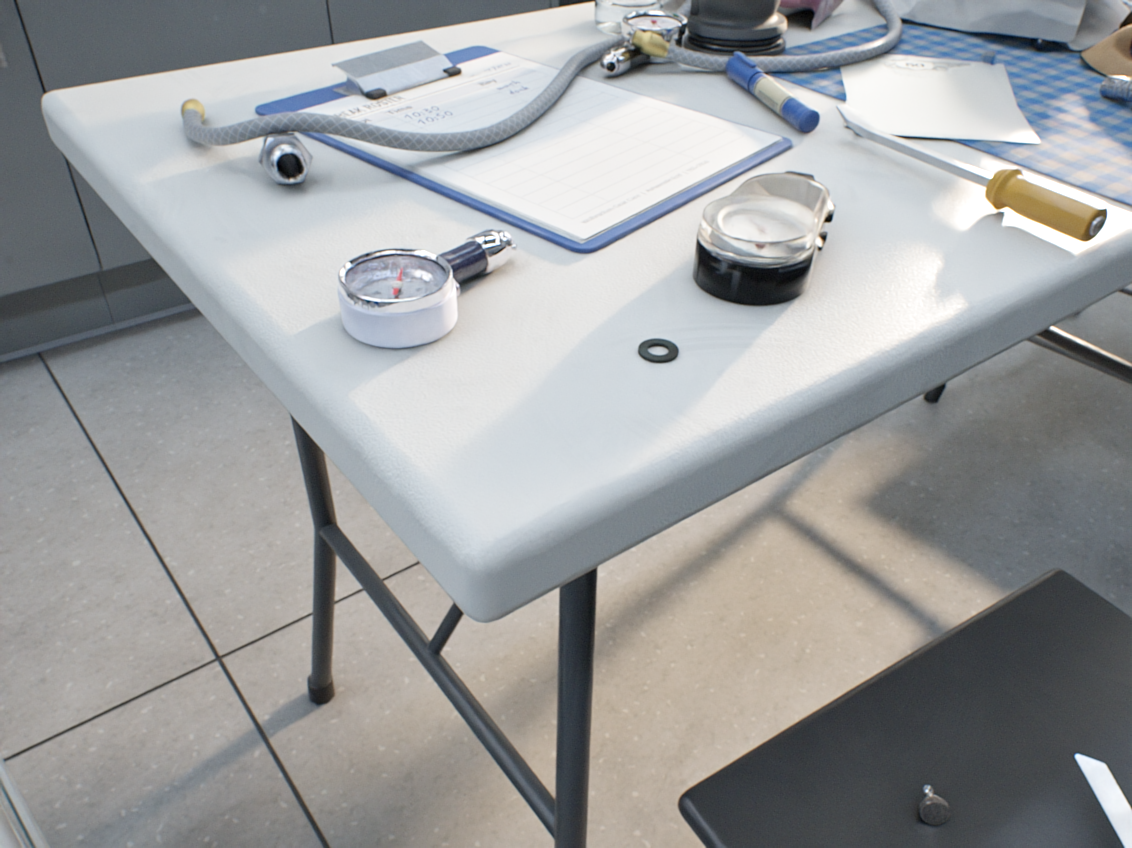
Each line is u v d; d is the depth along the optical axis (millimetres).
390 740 1143
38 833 766
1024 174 643
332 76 766
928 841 584
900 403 495
